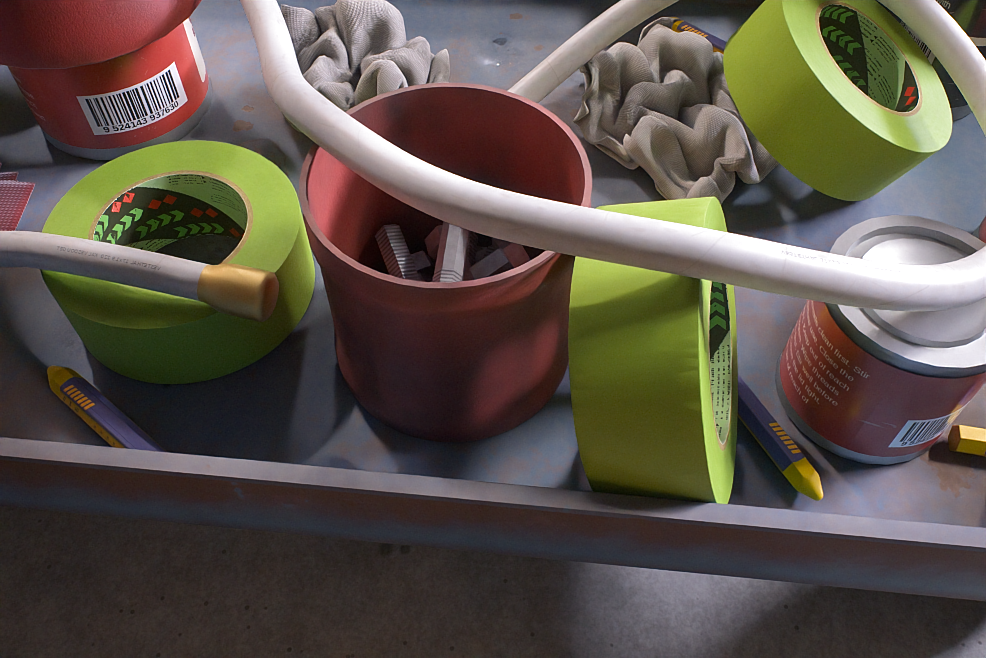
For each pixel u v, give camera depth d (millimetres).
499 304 343
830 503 410
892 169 481
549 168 409
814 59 459
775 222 517
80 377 436
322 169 385
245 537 549
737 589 531
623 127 538
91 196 456
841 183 488
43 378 448
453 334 356
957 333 366
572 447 426
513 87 536
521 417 426
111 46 465
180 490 372
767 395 445
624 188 533
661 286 316
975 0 501
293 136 559
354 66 555
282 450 424
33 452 348
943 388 365
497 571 537
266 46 426
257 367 453
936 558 352
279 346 461
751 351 461
